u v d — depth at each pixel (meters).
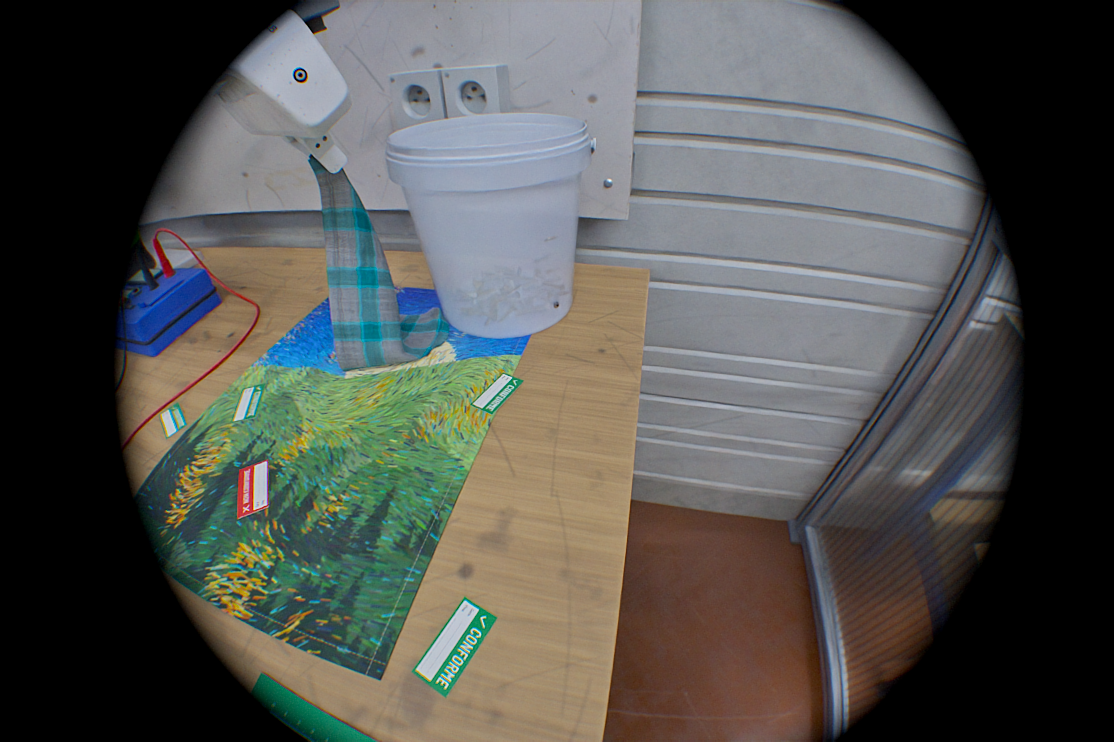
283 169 0.597
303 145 0.292
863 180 0.543
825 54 0.451
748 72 0.491
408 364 0.397
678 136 0.570
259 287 0.539
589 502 0.282
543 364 0.398
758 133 0.538
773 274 0.673
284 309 0.489
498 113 0.456
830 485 0.964
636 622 0.950
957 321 0.591
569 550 0.255
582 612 0.226
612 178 0.525
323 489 0.286
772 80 0.490
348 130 0.540
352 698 0.187
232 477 0.291
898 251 0.596
